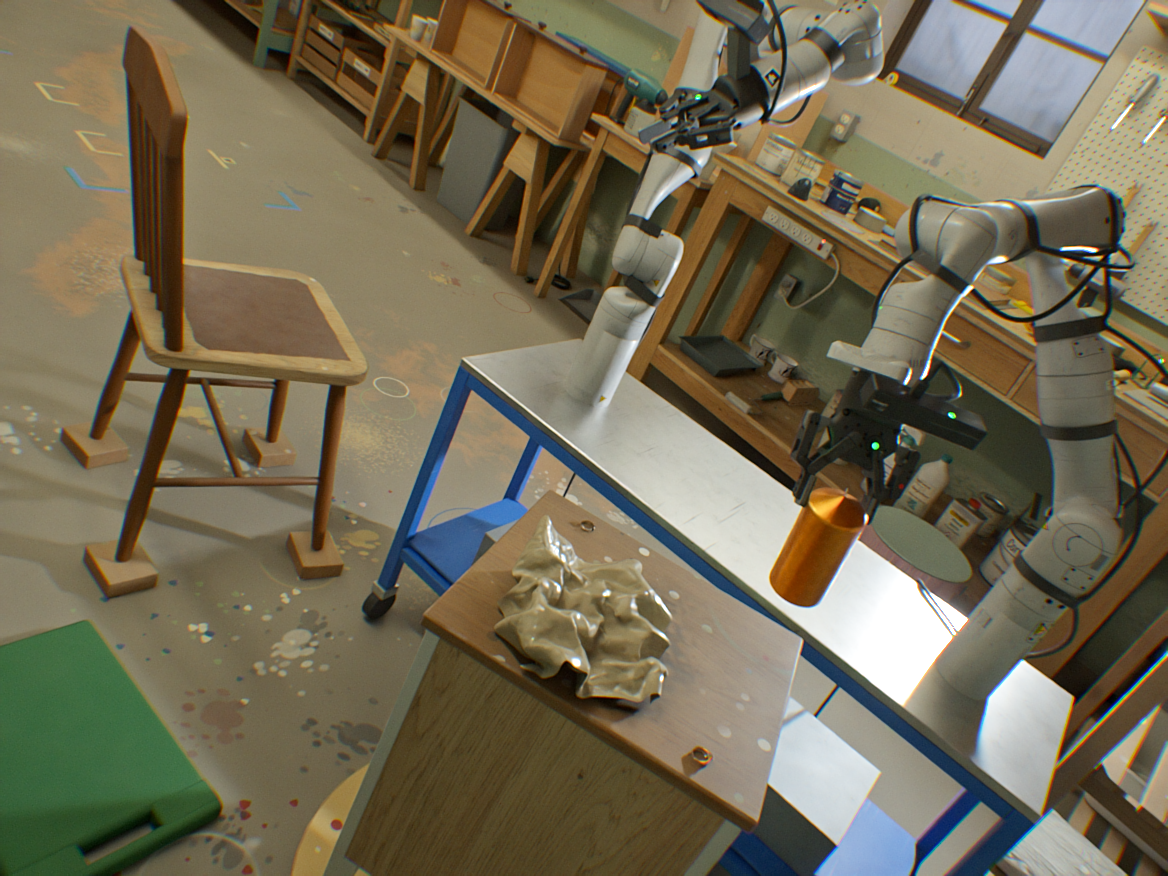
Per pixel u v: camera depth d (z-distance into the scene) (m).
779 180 3.032
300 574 1.814
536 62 3.697
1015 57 3.068
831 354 0.940
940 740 1.173
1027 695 1.354
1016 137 3.081
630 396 1.681
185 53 4.589
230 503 1.925
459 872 1.090
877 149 3.235
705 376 3.177
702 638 1.125
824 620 1.296
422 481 1.644
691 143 1.147
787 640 1.199
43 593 1.544
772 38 1.341
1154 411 2.264
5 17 3.931
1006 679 1.368
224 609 1.677
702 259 3.108
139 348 2.264
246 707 1.520
